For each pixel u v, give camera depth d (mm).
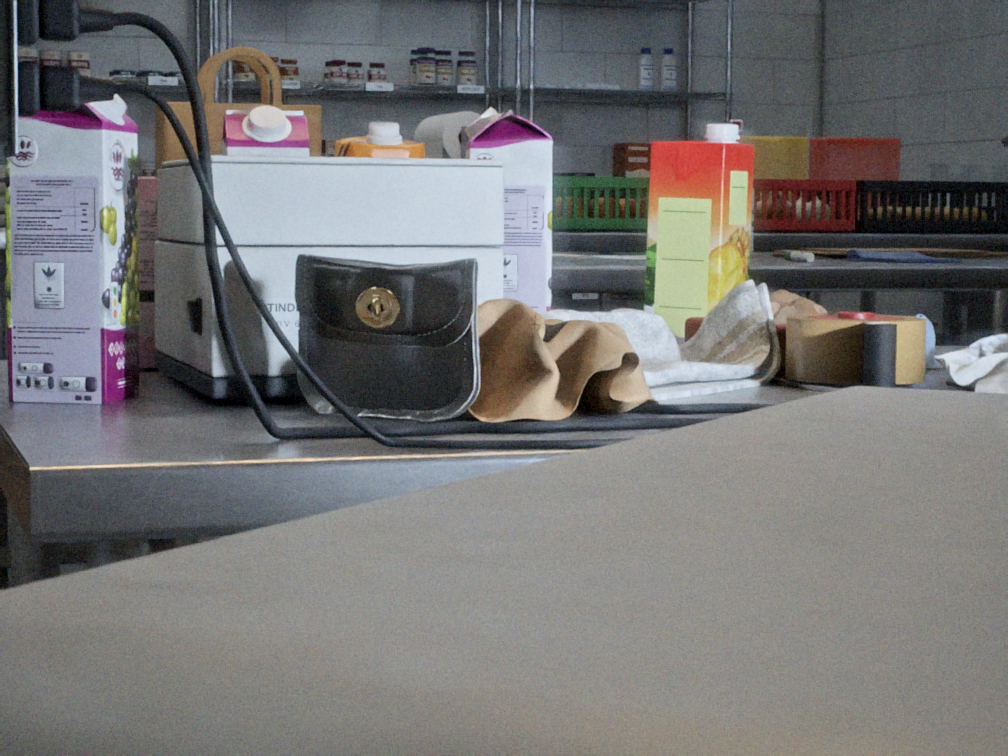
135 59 8156
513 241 1726
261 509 1085
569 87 8736
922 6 8240
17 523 1718
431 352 1279
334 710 252
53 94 1072
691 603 303
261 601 302
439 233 1410
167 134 3312
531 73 8183
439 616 292
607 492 422
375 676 259
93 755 256
